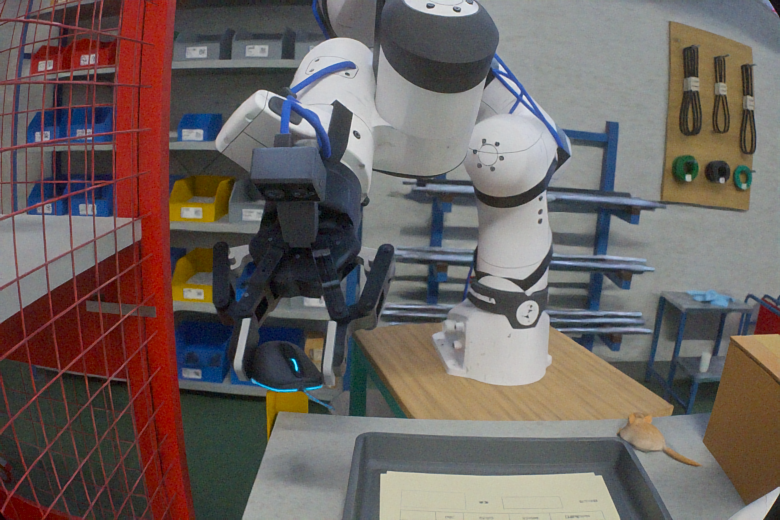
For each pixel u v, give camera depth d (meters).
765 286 2.803
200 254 2.693
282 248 0.415
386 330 1.058
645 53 2.534
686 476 0.515
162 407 0.728
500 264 0.834
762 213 2.707
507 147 0.728
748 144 2.588
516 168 0.734
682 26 2.460
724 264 2.774
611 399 0.809
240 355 0.372
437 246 2.676
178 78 2.575
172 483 0.757
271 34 2.451
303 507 0.477
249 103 0.431
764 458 0.428
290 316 2.367
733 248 2.753
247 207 2.302
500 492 0.501
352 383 1.067
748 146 2.590
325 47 0.545
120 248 0.599
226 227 2.284
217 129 2.350
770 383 0.450
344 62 0.511
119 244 0.596
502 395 0.821
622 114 2.606
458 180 2.561
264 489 0.498
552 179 0.854
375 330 1.055
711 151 2.602
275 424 0.615
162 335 0.704
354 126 0.479
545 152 0.766
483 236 0.849
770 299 2.668
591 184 2.685
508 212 0.794
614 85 2.575
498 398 0.812
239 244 2.757
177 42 2.178
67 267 0.480
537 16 2.507
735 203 2.661
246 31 2.328
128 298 0.696
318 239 0.419
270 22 2.519
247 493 1.876
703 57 2.492
